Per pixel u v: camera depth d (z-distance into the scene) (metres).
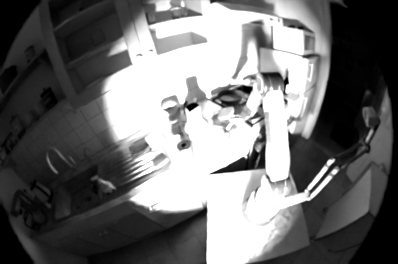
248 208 0.578
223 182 0.856
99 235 0.723
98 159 0.966
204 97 1.299
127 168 0.847
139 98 1.009
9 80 0.224
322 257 0.524
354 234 0.264
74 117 0.796
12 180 0.436
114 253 1.051
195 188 0.967
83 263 0.796
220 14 0.586
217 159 0.906
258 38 1.200
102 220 0.697
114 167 0.873
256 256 0.468
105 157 0.970
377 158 0.455
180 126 1.061
